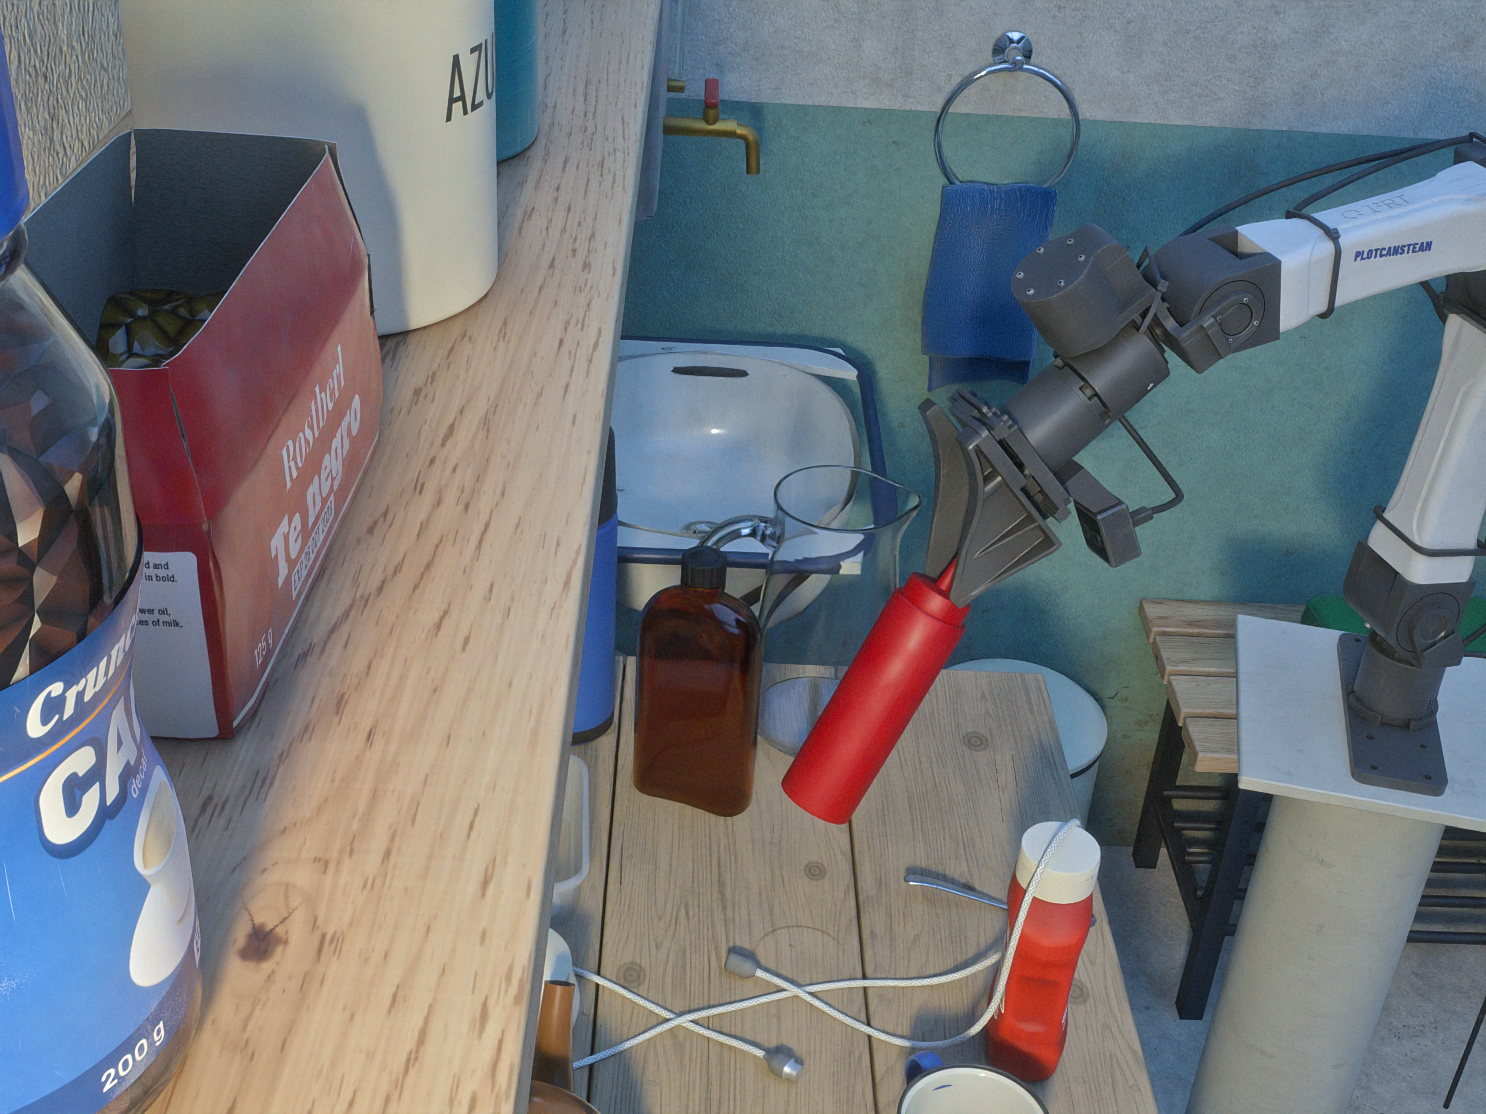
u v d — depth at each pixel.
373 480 0.447
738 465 2.034
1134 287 1.113
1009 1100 1.026
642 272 2.158
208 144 0.426
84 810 0.242
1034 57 2.021
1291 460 2.299
